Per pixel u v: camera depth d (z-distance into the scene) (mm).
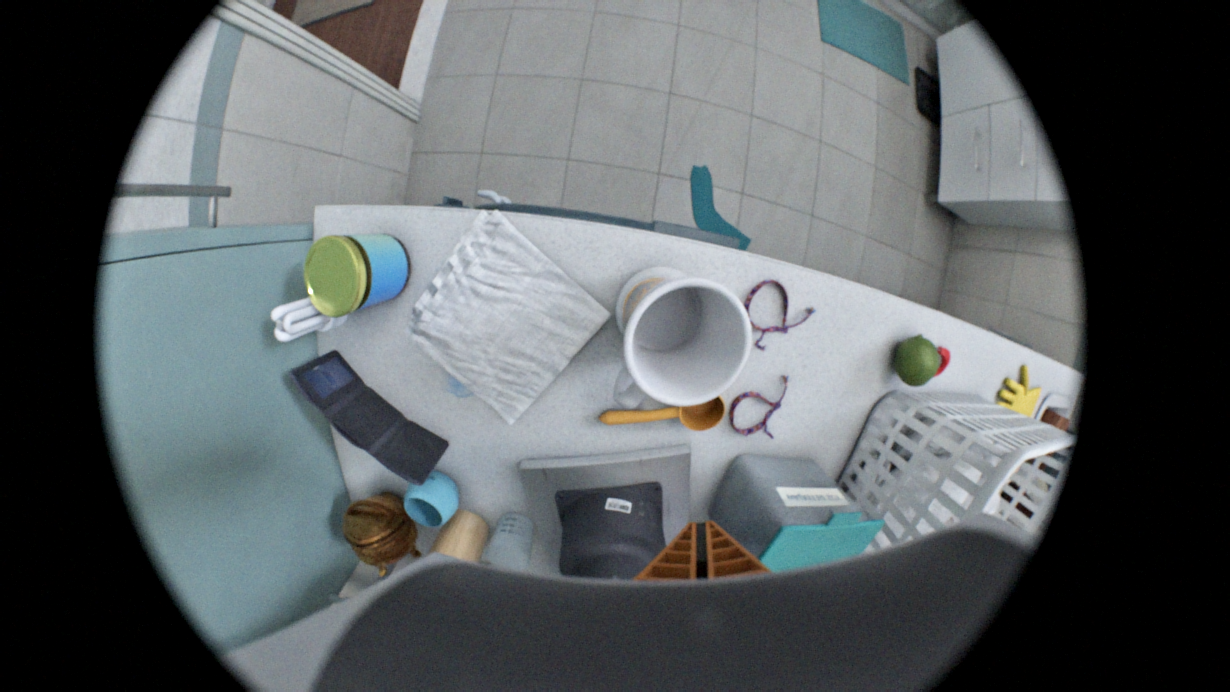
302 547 294
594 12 921
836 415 357
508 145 1083
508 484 391
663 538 322
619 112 1043
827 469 382
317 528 332
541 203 1142
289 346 296
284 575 248
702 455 372
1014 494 245
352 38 912
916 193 1044
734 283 317
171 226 286
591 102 1034
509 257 311
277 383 279
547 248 312
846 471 373
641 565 285
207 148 315
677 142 1068
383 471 397
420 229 308
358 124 745
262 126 428
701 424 335
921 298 1181
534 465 364
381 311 332
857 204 1087
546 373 339
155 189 115
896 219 1089
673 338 326
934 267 1134
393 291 299
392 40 933
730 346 228
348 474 404
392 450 312
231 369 211
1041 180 416
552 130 1067
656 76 997
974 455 179
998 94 492
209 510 165
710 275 315
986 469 159
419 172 1108
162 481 120
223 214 402
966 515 160
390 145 940
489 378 345
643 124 1053
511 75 1005
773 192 1101
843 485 387
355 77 637
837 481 389
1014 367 335
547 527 389
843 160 1040
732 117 1028
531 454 376
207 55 226
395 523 344
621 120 1052
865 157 1026
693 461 375
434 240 311
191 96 236
